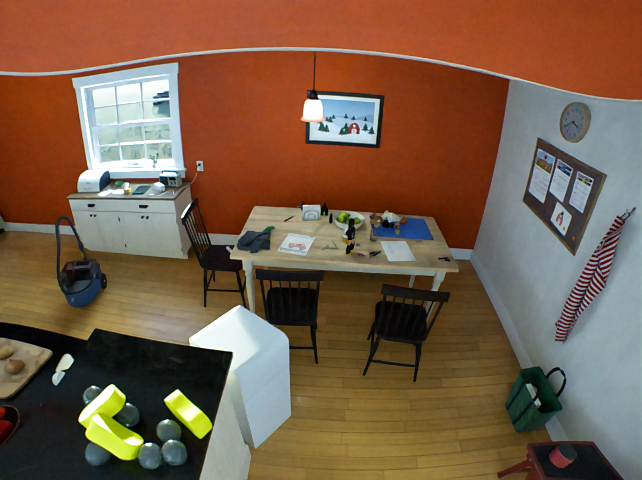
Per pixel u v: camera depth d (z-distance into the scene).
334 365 2.569
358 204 3.666
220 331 1.732
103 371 1.169
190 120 3.259
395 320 2.386
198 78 3.026
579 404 1.694
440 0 0.713
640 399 1.355
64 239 3.954
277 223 2.910
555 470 1.310
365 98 3.069
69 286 2.620
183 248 3.579
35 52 0.808
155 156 3.475
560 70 0.766
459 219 3.681
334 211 3.151
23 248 3.698
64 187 3.704
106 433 0.834
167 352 1.311
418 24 0.757
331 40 0.801
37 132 3.304
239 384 1.524
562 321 1.886
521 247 2.745
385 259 2.498
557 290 2.130
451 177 3.433
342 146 3.346
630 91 0.776
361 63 2.903
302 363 2.575
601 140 1.664
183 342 2.670
